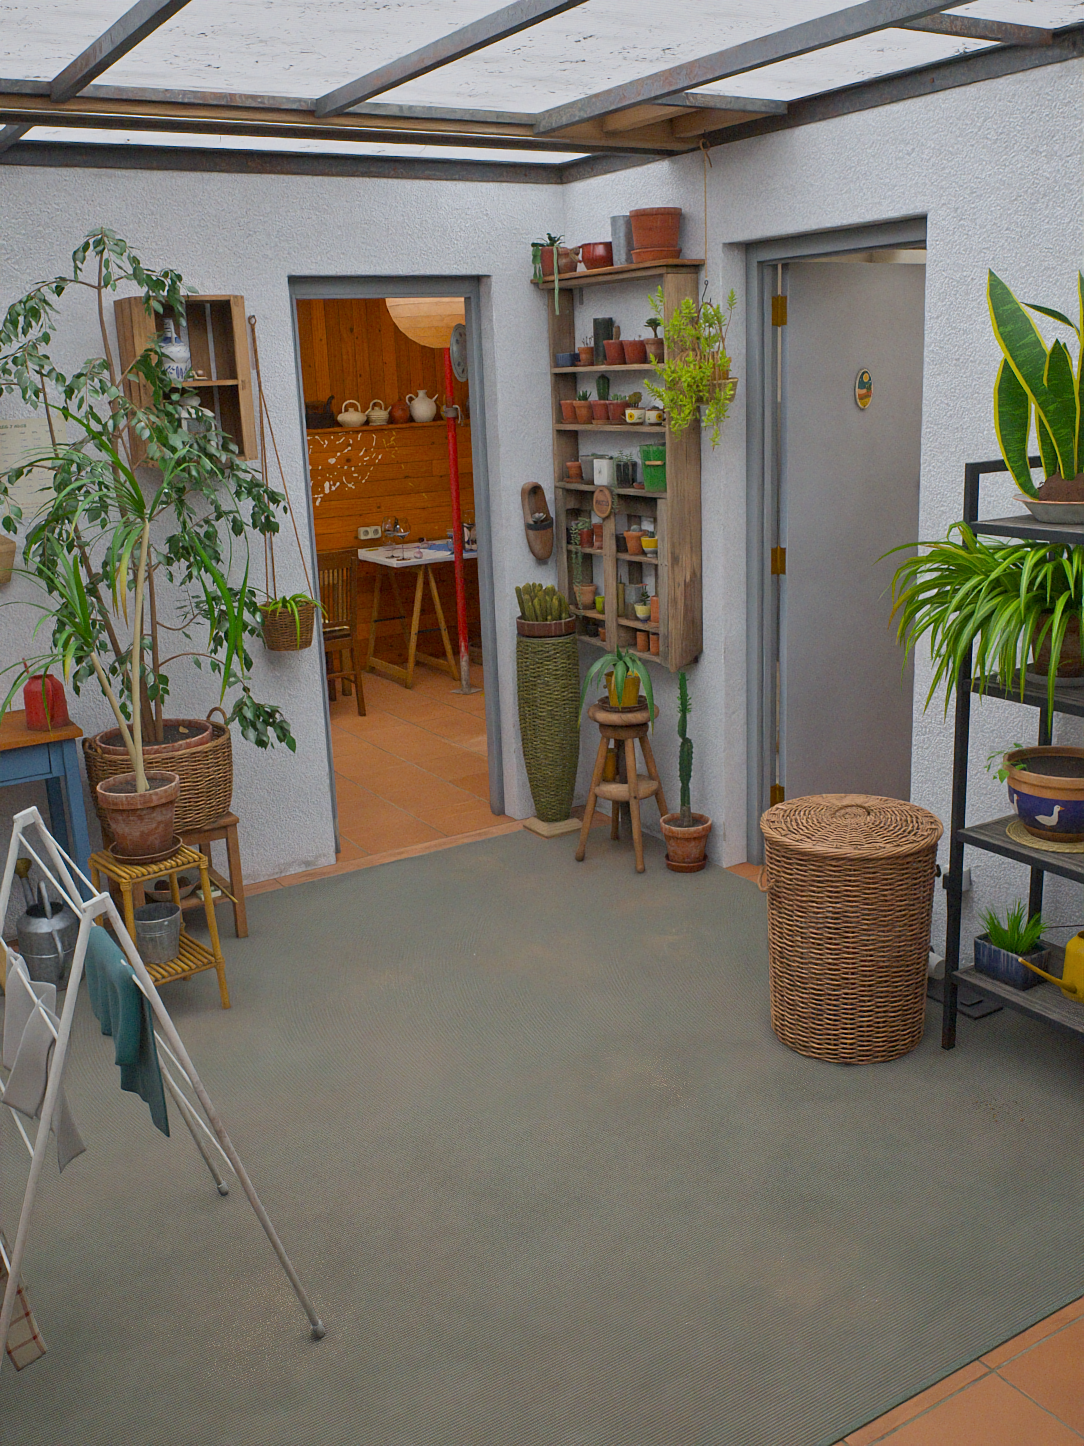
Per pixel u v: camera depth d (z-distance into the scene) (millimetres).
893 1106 3190
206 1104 2280
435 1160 3051
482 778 5903
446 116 3702
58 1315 2586
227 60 3049
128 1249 2778
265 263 4379
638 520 4812
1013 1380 2327
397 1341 2482
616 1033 3597
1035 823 3148
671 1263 2667
